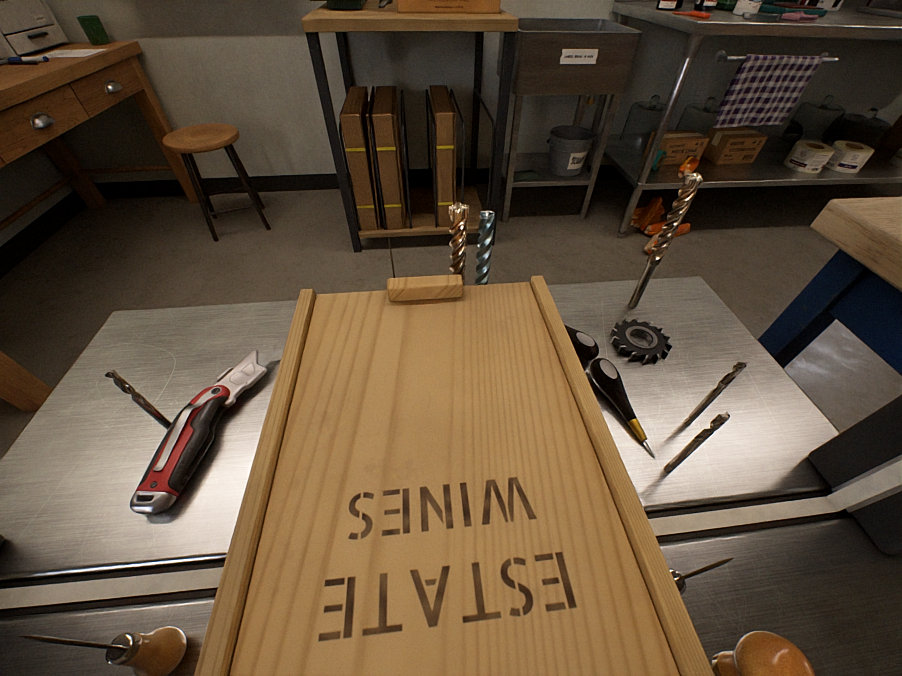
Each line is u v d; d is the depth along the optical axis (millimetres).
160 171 2112
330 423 217
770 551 260
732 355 388
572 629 152
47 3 1559
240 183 2213
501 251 1850
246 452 307
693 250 1881
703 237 1969
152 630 226
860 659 219
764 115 1455
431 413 223
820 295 474
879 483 254
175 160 1976
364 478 195
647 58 1959
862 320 436
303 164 2173
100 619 229
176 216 2054
